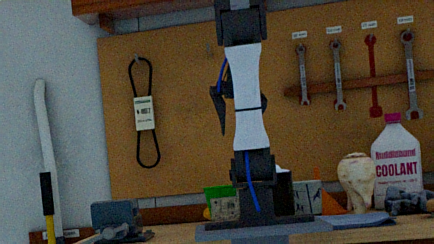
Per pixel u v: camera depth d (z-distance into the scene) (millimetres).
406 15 2122
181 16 2302
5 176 2498
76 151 2426
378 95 2159
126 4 2156
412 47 2125
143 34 2323
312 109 2210
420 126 2136
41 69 2434
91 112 2402
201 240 1471
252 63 1511
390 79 2126
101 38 2359
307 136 2220
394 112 2151
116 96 2362
